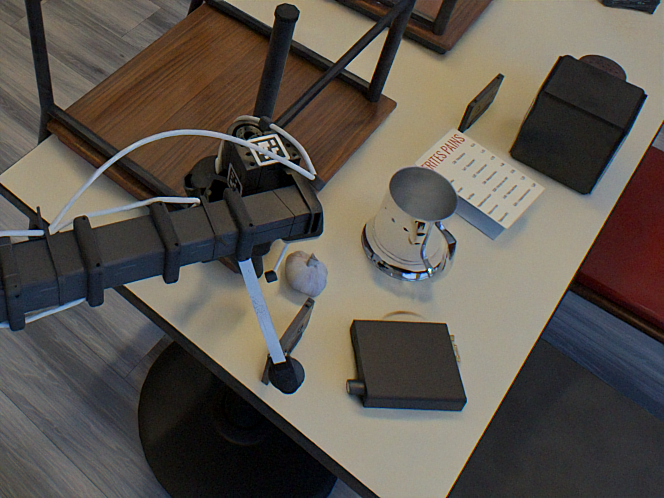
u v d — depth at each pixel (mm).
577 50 1516
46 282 678
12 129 2319
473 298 1151
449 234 1089
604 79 1254
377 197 1271
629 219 1578
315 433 1015
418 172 1166
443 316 1131
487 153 1290
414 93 1430
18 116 2354
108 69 2495
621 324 1931
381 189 1282
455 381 1035
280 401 1043
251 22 1468
